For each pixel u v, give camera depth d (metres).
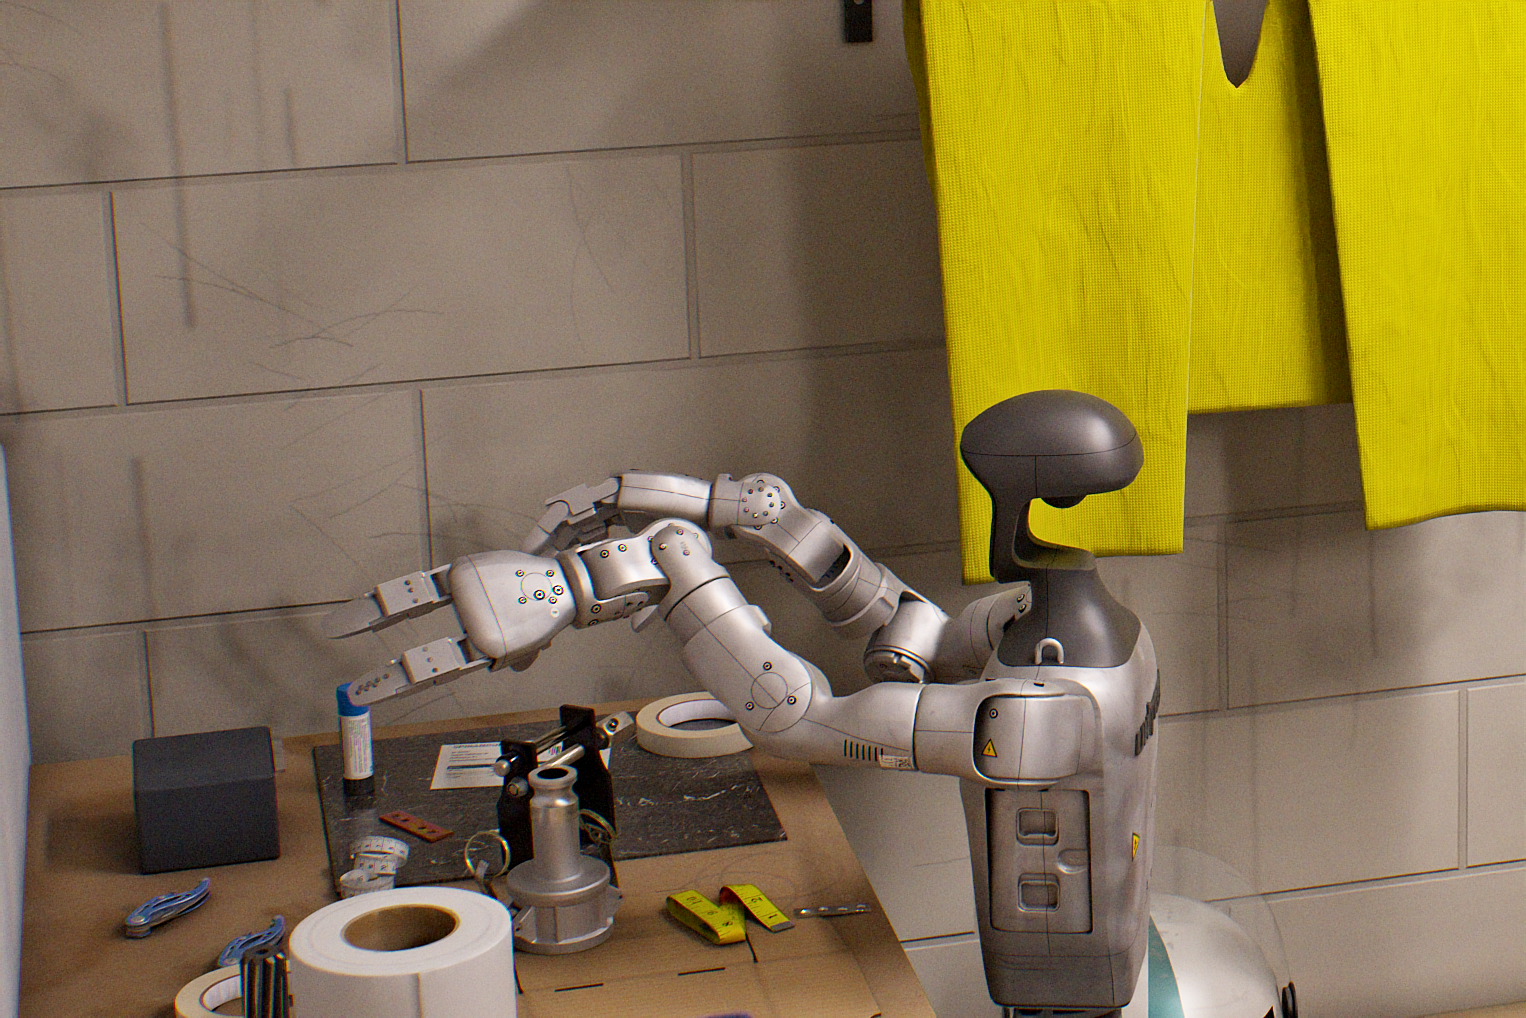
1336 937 3.805
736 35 3.412
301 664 3.412
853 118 3.463
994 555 2.904
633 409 3.457
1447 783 3.807
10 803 2.941
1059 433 2.876
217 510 3.358
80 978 2.875
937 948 3.670
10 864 2.872
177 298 3.307
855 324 3.507
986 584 3.604
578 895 2.905
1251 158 3.322
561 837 2.912
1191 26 3.230
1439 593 3.758
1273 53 3.302
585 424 3.446
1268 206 3.335
